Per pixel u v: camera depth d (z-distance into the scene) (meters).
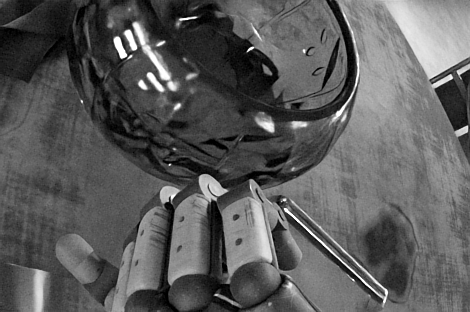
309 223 0.393
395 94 0.661
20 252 0.260
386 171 0.559
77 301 0.272
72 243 0.133
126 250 0.133
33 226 0.274
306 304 0.090
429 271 0.541
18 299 0.159
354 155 0.527
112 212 0.317
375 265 0.471
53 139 0.308
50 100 0.317
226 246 0.101
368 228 0.487
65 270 0.276
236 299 0.090
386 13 0.784
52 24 0.315
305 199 0.446
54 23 0.317
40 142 0.300
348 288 0.435
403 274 0.498
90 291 0.129
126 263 0.126
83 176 0.313
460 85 1.475
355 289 0.440
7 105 0.292
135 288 0.104
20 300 0.160
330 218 0.458
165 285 0.105
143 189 0.341
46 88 0.319
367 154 0.545
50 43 0.316
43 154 0.298
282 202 0.386
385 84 0.653
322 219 0.450
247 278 0.089
